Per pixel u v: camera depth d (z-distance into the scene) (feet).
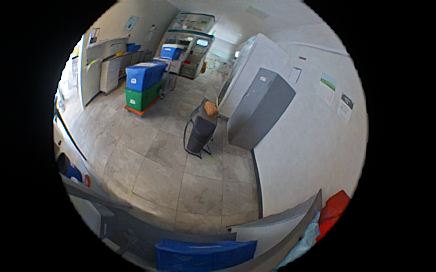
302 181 1.575
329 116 0.968
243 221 2.125
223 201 2.732
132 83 2.711
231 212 2.424
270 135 4.216
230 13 3.879
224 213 2.346
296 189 1.639
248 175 3.984
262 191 3.172
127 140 2.823
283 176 2.567
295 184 1.817
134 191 1.743
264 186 3.235
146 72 2.517
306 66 1.822
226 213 2.359
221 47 22.075
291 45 2.346
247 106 4.409
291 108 3.187
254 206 2.765
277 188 2.526
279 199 2.089
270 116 3.826
